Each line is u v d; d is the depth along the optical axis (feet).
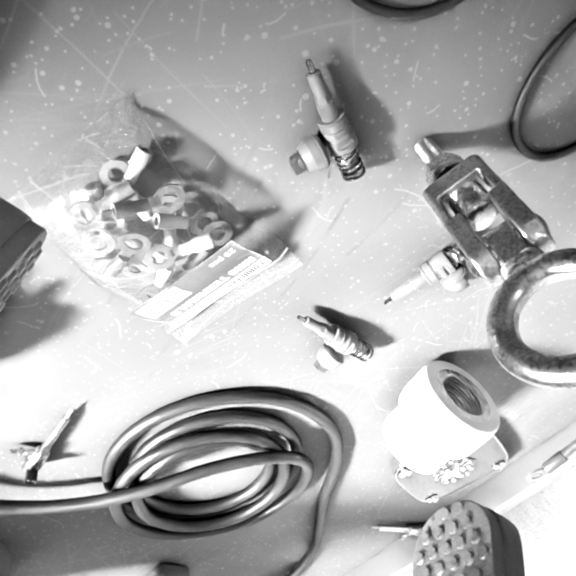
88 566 1.293
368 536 1.509
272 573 1.526
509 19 0.686
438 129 0.762
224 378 0.986
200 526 1.201
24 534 1.157
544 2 0.682
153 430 1.035
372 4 0.629
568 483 1.507
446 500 1.473
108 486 1.073
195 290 0.785
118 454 1.019
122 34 0.604
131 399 0.969
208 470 1.037
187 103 0.666
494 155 0.809
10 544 1.169
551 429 1.354
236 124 0.696
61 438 0.994
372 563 1.601
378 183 0.796
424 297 0.965
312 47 0.656
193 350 0.927
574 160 0.846
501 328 0.551
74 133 0.660
